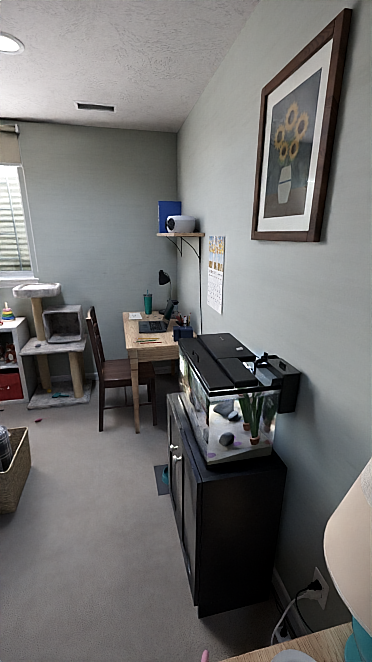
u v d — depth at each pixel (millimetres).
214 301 1984
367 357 785
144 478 1986
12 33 1402
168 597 1336
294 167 1019
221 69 1627
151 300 3023
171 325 2698
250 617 1268
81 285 2994
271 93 1131
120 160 2730
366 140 745
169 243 3050
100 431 2453
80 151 2643
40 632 1216
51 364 3176
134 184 2815
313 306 989
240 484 1074
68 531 1630
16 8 1246
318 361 982
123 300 3129
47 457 2167
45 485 1926
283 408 1091
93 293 3042
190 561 1290
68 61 1627
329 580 998
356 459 846
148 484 1939
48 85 1892
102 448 2261
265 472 1082
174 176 2867
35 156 2585
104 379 2337
